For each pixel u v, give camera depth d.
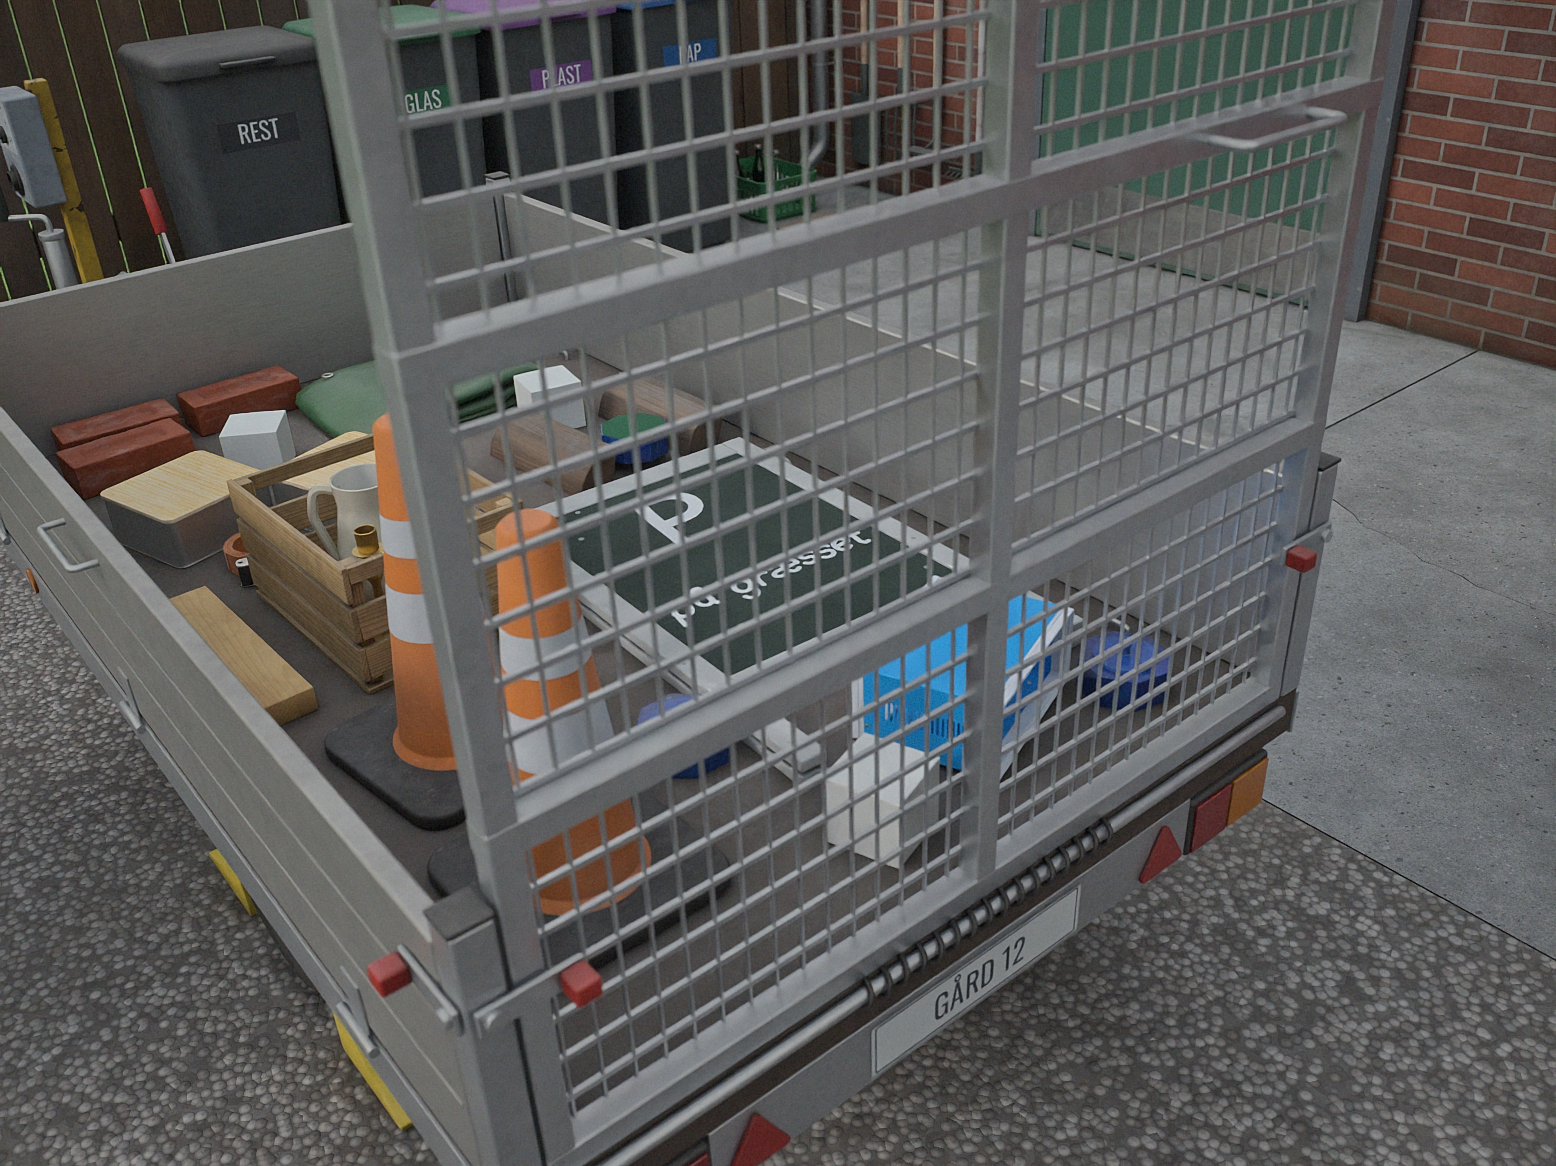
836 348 2.324
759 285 0.999
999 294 1.176
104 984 2.223
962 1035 2.069
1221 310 4.692
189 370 2.768
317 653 2.013
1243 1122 1.917
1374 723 2.686
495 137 4.795
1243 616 1.848
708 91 5.143
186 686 1.536
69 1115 2.003
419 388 0.857
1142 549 1.947
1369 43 1.399
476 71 4.543
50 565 2.093
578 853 1.478
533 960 1.110
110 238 4.656
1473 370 4.166
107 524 2.397
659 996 1.271
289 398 2.791
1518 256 4.114
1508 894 2.274
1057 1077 1.996
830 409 2.396
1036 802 1.573
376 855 1.176
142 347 2.694
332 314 2.915
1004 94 1.096
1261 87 1.343
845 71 6.072
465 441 2.639
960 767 1.706
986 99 1.112
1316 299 1.546
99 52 4.430
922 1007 1.533
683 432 2.542
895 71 5.838
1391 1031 2.042
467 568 0.930
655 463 2.521
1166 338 4.488
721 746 1.157
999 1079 1.997
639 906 1.506
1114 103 4.984
